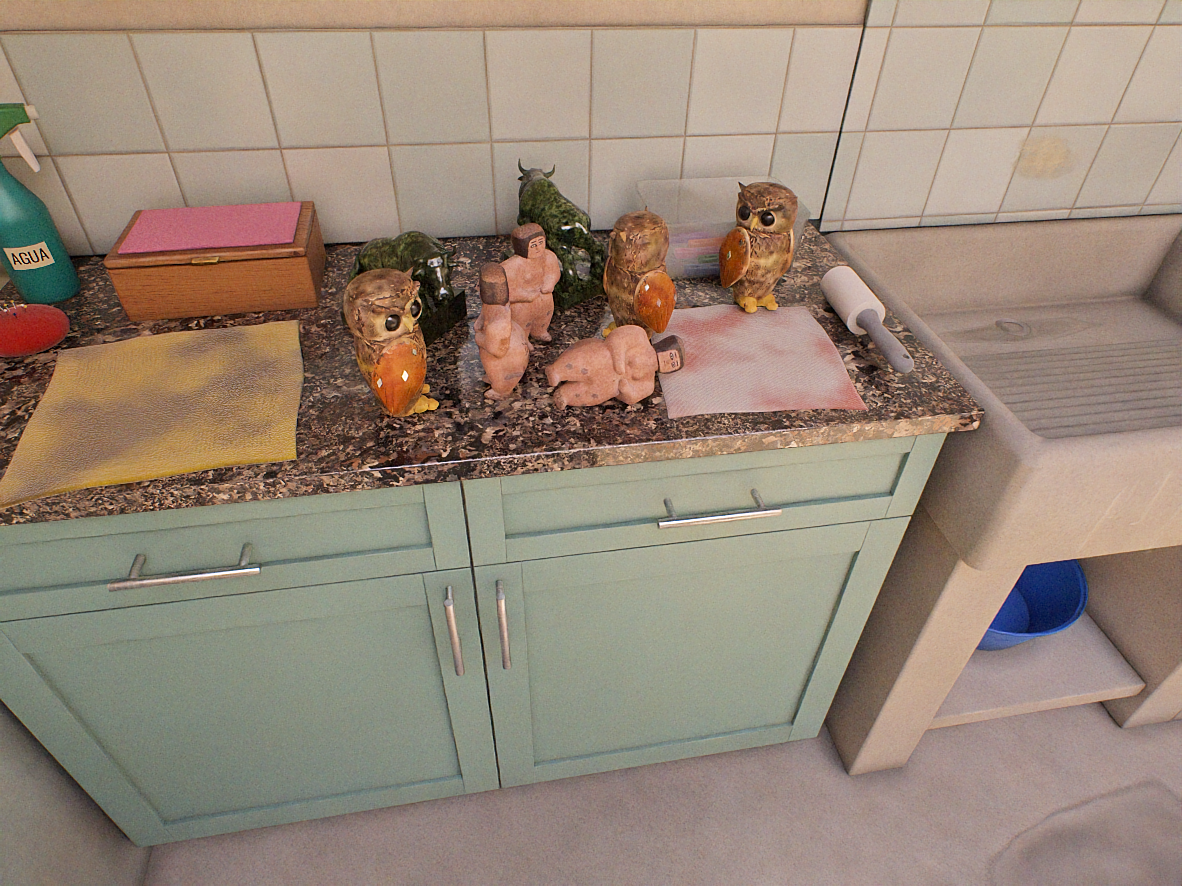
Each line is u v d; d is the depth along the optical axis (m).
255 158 1.059
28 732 1.007
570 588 0.996
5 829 0.944
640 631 1.089
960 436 0.960
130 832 1.184
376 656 1.016
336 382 0.882
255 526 0.827
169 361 0.898
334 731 1.116
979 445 0.924
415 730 1.154
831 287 1.024
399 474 0.778
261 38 0.967
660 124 1.129
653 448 0.819
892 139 1.207
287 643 0.966
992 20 1.113
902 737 1.374
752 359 0.944
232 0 0.944
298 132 1.047
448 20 1.000
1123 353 1.273
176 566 0.844
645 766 1.453
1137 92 1.230
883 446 0.912
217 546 0.836
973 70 1.157
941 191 1.284
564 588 0.993
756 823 1.375
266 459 0.767
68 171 1.028
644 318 0.914
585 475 0.855
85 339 0.938
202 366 0.893
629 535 0.936
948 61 1.141
